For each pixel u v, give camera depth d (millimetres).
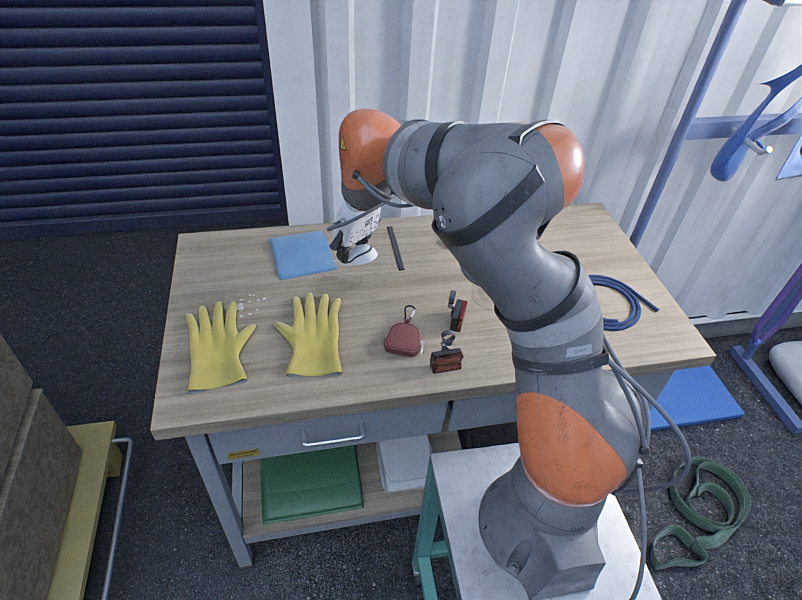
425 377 1211
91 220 2768
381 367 1224
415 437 1787
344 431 1276
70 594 1528
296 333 1258
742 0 1253
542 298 726
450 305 1289
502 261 695
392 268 1459
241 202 2890
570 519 955
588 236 1602
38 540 1478
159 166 2664
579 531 973
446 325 1324
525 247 699
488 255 691
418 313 1347
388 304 1364
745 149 1485
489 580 1061
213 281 1388
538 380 788
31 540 1443
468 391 1205
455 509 1157
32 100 2352
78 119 2445
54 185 2630
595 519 979
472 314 1355
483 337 1303
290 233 1539
